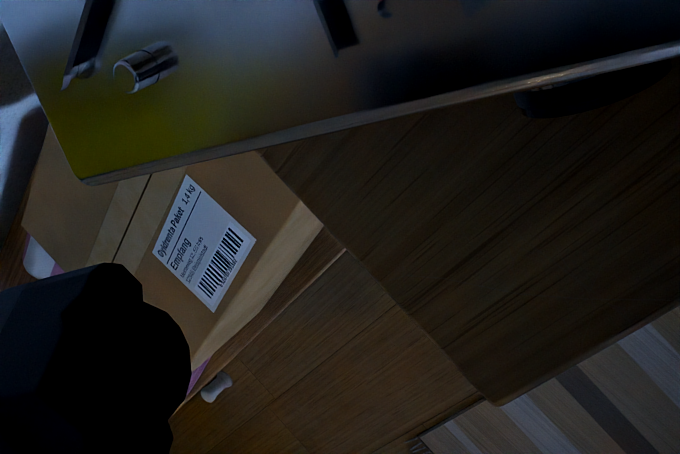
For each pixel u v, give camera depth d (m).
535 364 0.187
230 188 0.566
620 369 1.120
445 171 0.180
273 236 0.560
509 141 0.167
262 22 0.098
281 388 1.624
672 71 0.141
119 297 0.080
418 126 0.180
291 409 1.635
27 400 0.069
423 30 0.085
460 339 0.198
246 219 0.570
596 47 0.075
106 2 0.114
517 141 0.166
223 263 0.605
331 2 0.090
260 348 1.610
